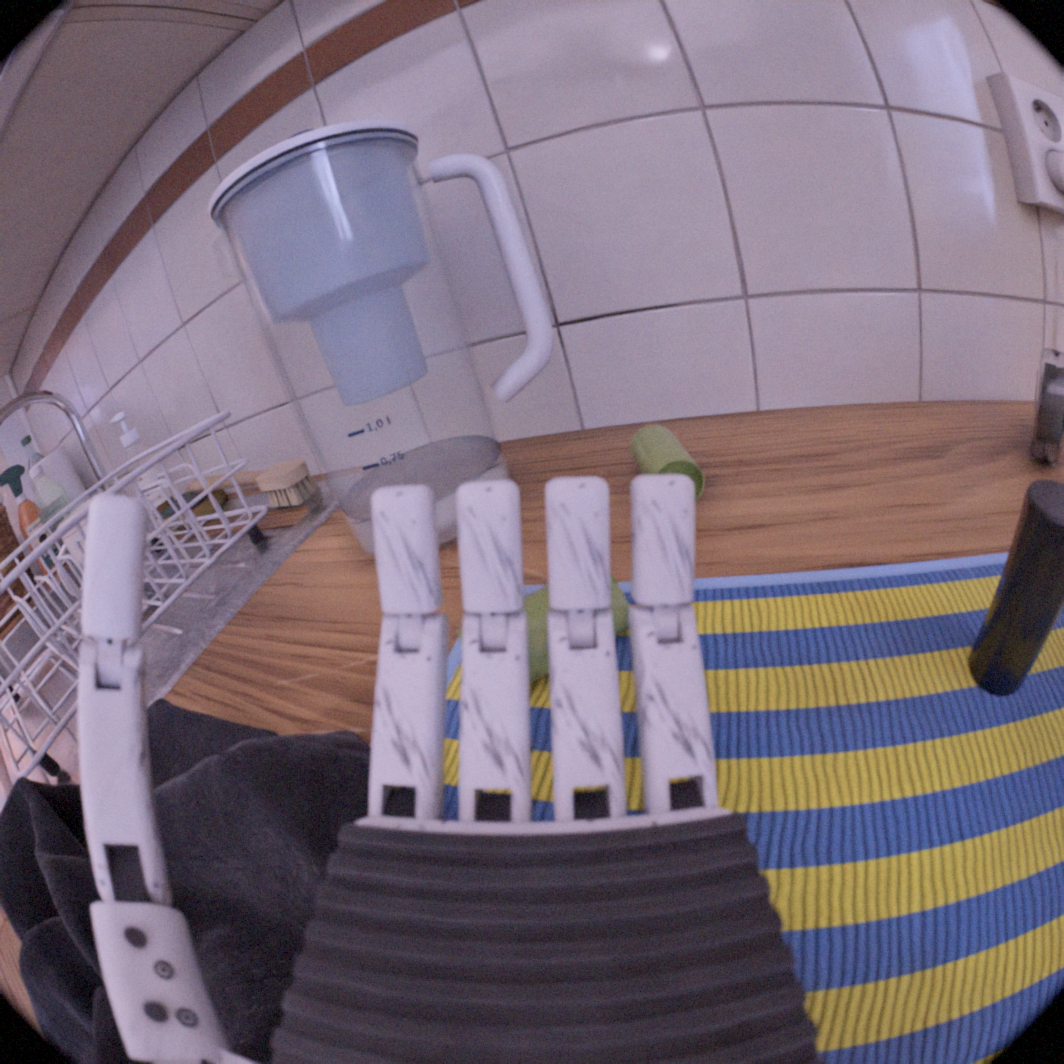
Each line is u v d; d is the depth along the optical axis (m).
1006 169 0.149
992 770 0.083
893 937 0.061
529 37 0.222
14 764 0.157
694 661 0.100
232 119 0.291
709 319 0.326
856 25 0.136
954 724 0.103
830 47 0.160
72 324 0.512
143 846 0.051
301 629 0.260
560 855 0.067
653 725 0.093
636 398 0.380
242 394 0.493
